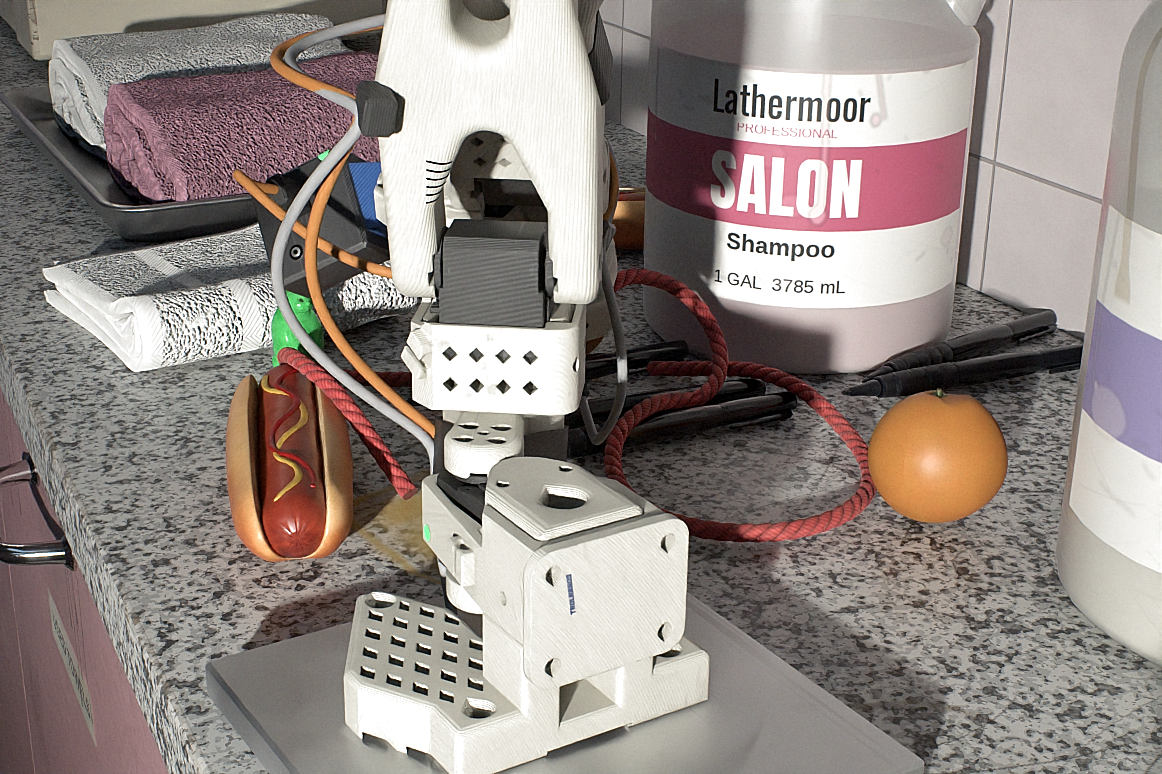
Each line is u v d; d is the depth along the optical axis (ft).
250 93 3.398
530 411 1.713
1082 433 1.901
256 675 1.712
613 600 1.524
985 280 3.012
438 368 1.705
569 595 1.493
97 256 2.902
